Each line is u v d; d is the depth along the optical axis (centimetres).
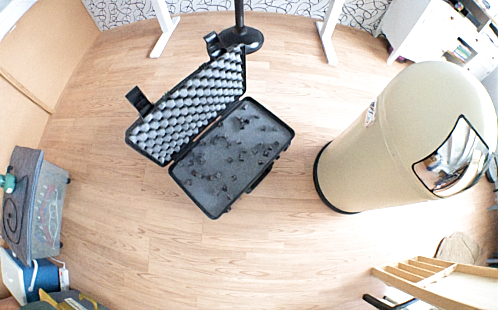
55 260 62.4
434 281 38.9
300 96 100.3
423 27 71.8
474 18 39.6
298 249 73.6
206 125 76.3
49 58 83.4
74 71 115.9
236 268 70.9
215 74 57.8
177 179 70.7
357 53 117.0
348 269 69.1
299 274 69.5
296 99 99.5
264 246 74.3
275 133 78.1
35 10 48.5
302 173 85.4
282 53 112.7
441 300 23.7
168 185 83.1
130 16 127.8
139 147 52.0
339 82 105.1
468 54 69.2
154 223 76.8
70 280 60.2
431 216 74.7
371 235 74.2
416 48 91.5
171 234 75.4
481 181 79.5
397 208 78.1
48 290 46.1
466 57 72.9
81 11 98.3
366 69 111.1
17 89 59.9
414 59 101.1
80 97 104.1
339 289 65.7
